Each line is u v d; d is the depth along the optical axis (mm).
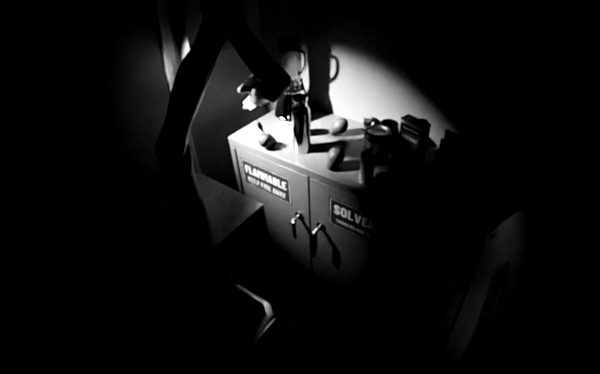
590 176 277
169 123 781
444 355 284
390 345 1195
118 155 1152
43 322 908
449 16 1010
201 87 752
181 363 1415
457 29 1022
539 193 1146
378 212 1140
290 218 1495
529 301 228
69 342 1093
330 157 1200
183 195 942
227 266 1560
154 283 1552
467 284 368
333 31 1339
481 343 240
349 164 1256
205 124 1516
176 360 1425
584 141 908
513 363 186
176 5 1064
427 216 1226
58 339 1030
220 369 1413
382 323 1281
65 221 1000
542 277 236
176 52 1206
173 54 1184
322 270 1586
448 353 280
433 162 1266
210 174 1672
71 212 1018
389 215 1116
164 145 810
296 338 1578
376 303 1347
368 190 1132
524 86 977
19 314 803
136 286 1441
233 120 1673
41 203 878
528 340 192
